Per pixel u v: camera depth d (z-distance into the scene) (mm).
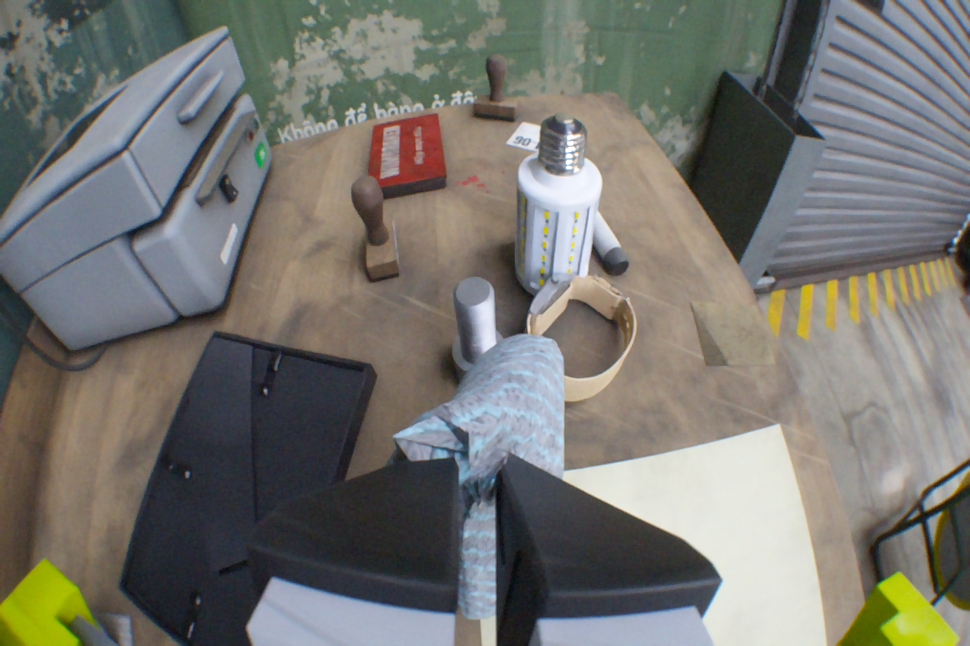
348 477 209
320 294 282
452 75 697
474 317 188
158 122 183
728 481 191
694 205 315
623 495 195
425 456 85
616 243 271
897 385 993
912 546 661
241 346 243
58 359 253
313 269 297
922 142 738
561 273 249
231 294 290
